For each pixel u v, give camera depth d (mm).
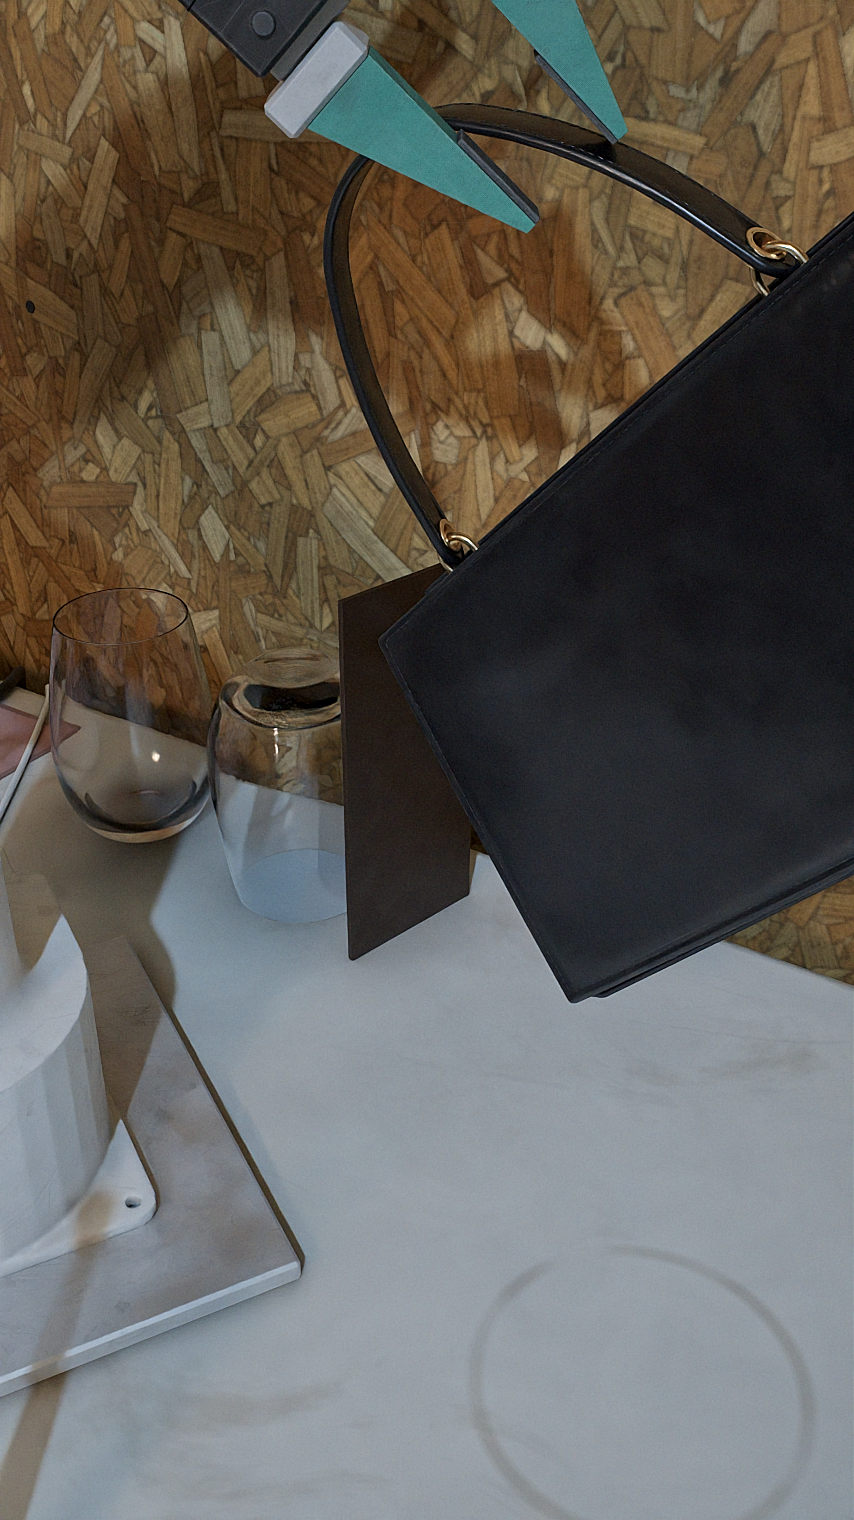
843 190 566
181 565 859
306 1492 425
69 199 783
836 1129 552
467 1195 523
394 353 712
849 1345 469
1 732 810
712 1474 431
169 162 737
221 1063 582
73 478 877
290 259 722
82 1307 470
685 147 592
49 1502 422
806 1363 463
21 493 909
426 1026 601
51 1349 457
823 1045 592
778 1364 463
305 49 390
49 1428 443
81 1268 484
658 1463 434
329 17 385
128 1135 529
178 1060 570
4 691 844
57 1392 454
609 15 586
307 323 733
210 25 377
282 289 732
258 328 751
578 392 667
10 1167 464
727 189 590
